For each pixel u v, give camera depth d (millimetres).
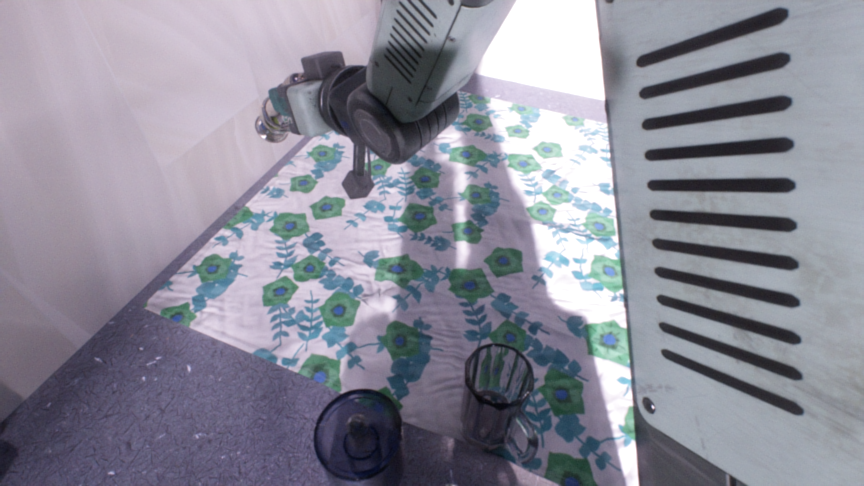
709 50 87
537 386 665
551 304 766
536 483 577
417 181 981
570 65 1207
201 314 739
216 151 840
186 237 831
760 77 80
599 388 665
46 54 543
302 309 749
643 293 117
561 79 1241
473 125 1135
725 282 94
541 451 603
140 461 585
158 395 645
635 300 120
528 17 1166
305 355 692
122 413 627
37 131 557
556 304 766
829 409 80
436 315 746
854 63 67
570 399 651
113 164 661
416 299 767
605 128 1138
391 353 697
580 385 665
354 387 659
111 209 678
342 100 405
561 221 905
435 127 379
